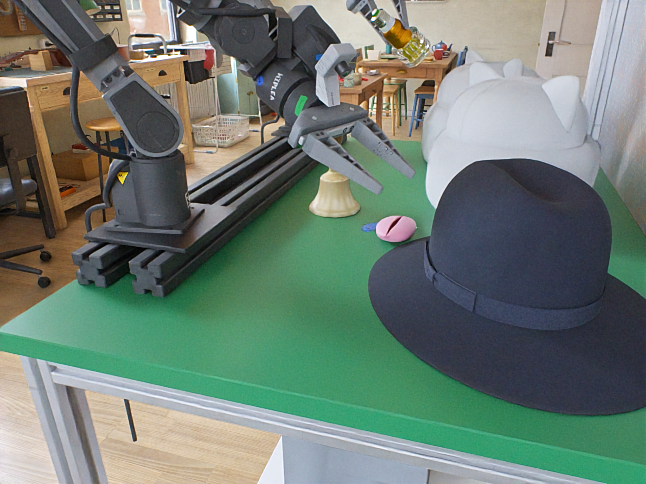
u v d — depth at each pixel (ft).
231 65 18.444
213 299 1.850
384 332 1.658
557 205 1.460
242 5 1.858
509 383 1.393
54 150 12.427
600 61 3.372
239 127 16.788
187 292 1.897
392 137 17.478
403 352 1.561
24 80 8.847
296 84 2.002
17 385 5.962
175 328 1.682
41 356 1.650
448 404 1.355
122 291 1.905
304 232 2.405
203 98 17.949
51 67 10.073
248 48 1.896
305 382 1.437
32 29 11.342
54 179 9.868
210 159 14.969
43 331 1.669
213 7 1.817
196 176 13.441
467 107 2.418
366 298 1.854
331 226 2.471
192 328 1.682
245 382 1.437
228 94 18.931
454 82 3.189
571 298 1.490
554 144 2.304
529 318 1.516
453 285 1.644
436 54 16.726
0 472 4.838
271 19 2.097
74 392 1.855
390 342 1.608
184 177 2.047
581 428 1.276
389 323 1.682
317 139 1.835
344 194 2.594
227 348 1.582
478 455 1.296
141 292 1.877
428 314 1.657
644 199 2.433
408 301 1.743
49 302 1.835
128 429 5.330
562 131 2.296
